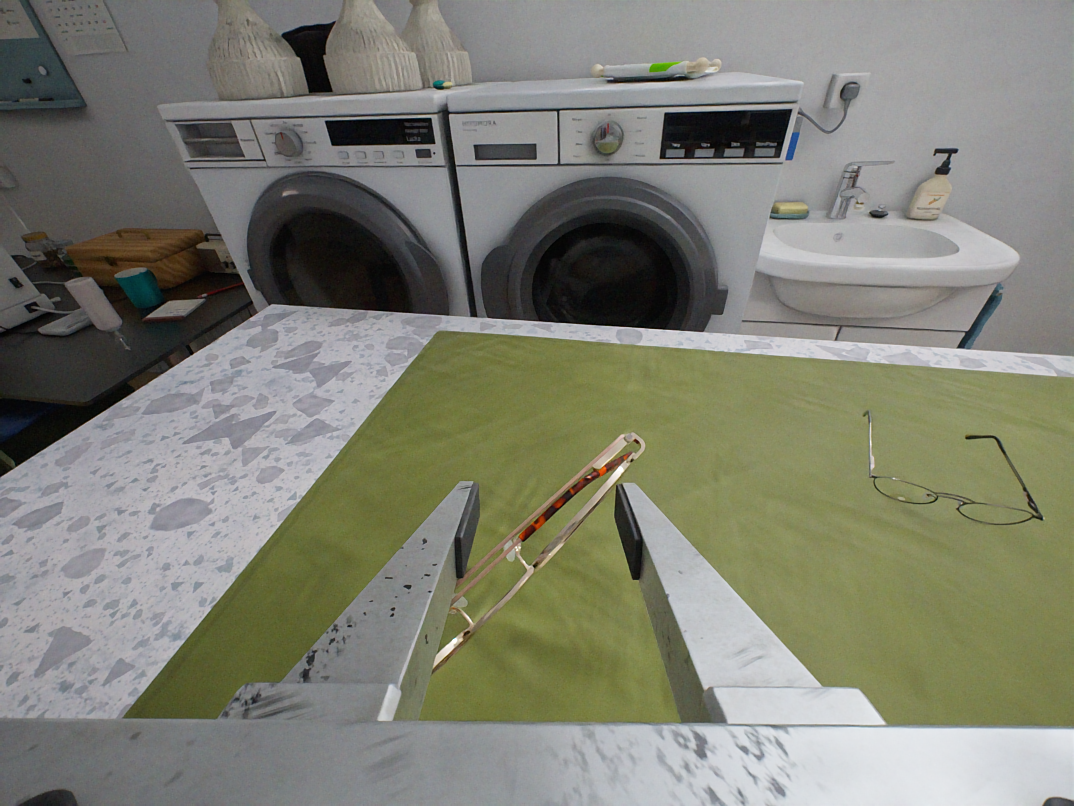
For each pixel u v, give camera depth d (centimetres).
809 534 41.3
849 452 49.4
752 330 124.7
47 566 41.7
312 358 70.3
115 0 133.4
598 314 137.5
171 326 118.0
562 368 65.2
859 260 101.4
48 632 36.7
